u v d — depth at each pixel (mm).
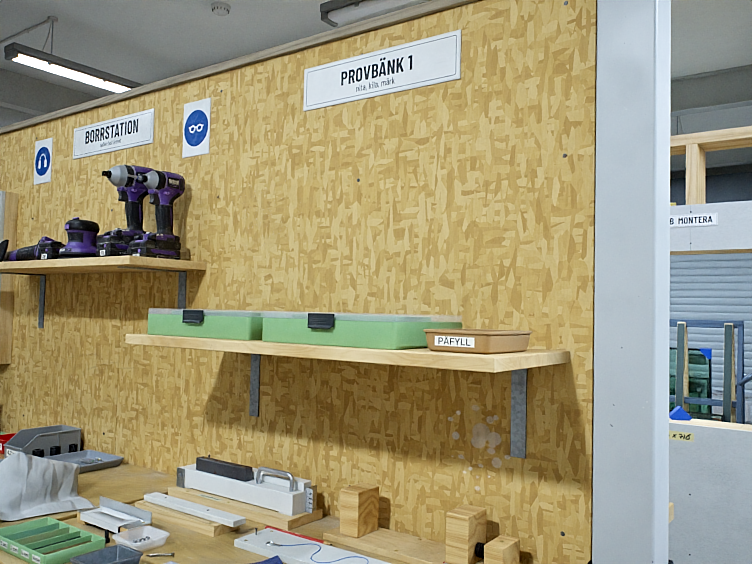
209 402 1743
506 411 1257
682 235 2793
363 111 1491
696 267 6801
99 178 2090
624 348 1108
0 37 4249
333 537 1318
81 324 2110
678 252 2861
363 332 1125
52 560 1157
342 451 1480
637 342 1096
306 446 1541
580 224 1192
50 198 2257
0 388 2396
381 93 1460
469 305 1313
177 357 1827
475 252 1311
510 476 1246
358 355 1090
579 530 1167
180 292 1827
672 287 6923
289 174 1614
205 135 1799
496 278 1282
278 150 1639
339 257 1511
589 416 1166
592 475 1162
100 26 4046
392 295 1421
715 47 4150
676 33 3959
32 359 2275
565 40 1224
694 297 6805
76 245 1841
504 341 1051
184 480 1610
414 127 1409
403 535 1329
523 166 1261
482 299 1297
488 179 1302
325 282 1532
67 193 2195
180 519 1390
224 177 1750
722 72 4535
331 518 1465
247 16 3861
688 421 2829
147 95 1964
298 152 1600
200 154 1808
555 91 1231
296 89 1614
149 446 1880
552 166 1227
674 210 2816
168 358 1850
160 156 1914
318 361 1533
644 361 1088
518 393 1241
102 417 2020
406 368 1392
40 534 1261
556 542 1190
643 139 1106
